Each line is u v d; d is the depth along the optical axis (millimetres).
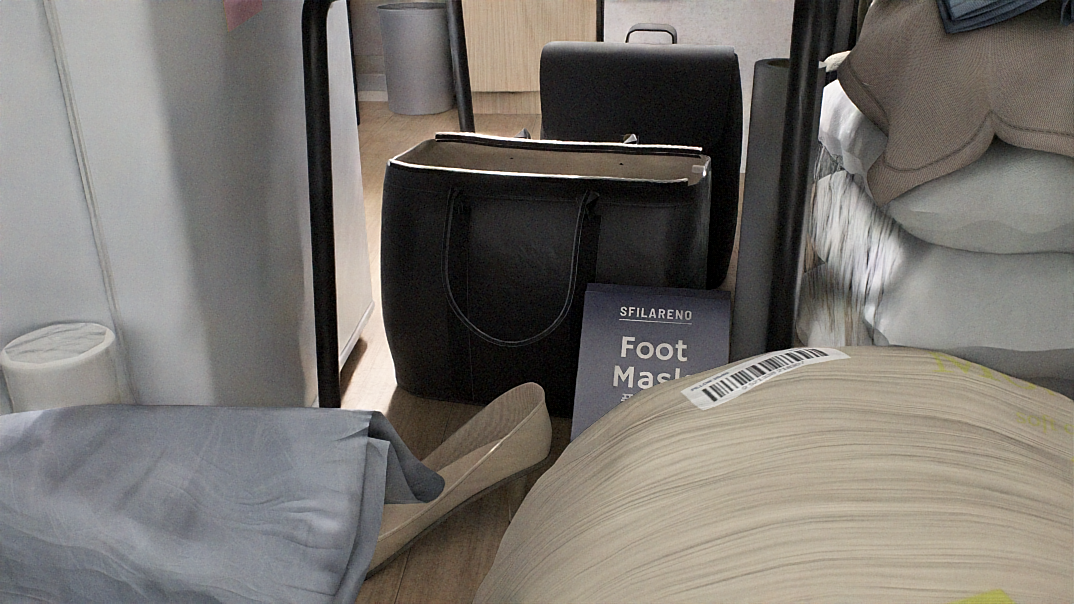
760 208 756
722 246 1181
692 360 778
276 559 337
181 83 582
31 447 354
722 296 809
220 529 345
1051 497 395
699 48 1103
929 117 642
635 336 793
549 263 852
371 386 984
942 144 638
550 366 886
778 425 436
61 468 347
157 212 577
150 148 562
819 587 334
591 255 838
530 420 699
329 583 332
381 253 914
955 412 449
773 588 339
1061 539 360
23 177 573
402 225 886
